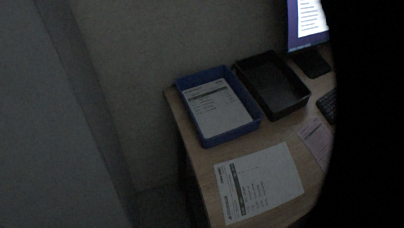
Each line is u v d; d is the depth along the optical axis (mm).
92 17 832
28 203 717
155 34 856
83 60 720
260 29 785
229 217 503
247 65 849
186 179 1380
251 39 820
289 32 602
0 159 590
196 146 731
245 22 779
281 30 765
